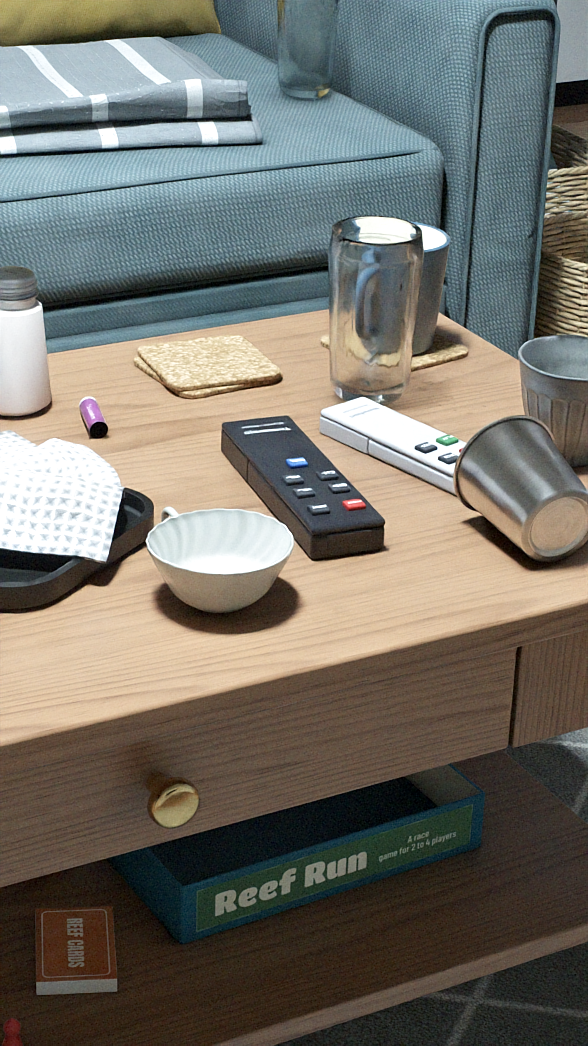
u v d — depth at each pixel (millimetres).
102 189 2214
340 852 1589
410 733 1418
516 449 1454
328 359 1777
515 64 2391
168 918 1551
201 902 1536
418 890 1613
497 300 2513
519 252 2499
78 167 2240
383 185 2367
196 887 1528
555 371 1619
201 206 2268
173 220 2259
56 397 1685
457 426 1659
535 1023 1685
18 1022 1418
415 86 2458
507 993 1717
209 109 2317
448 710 1427
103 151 2292
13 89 2385
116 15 2683
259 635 1348
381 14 2496
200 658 1319
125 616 1365
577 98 4235
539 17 2383
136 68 2477
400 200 2385
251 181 2289
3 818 1284
